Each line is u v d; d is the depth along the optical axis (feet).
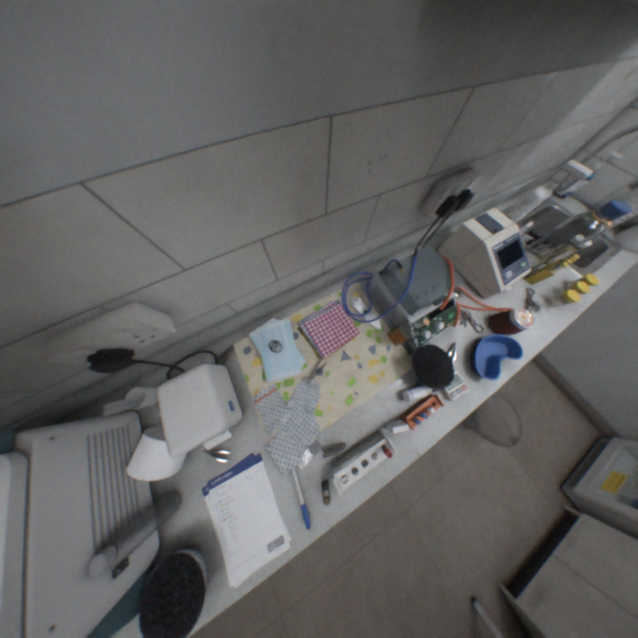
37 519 0.770
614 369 3.322
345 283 2.055
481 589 2.930
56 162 0.453
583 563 2.616
